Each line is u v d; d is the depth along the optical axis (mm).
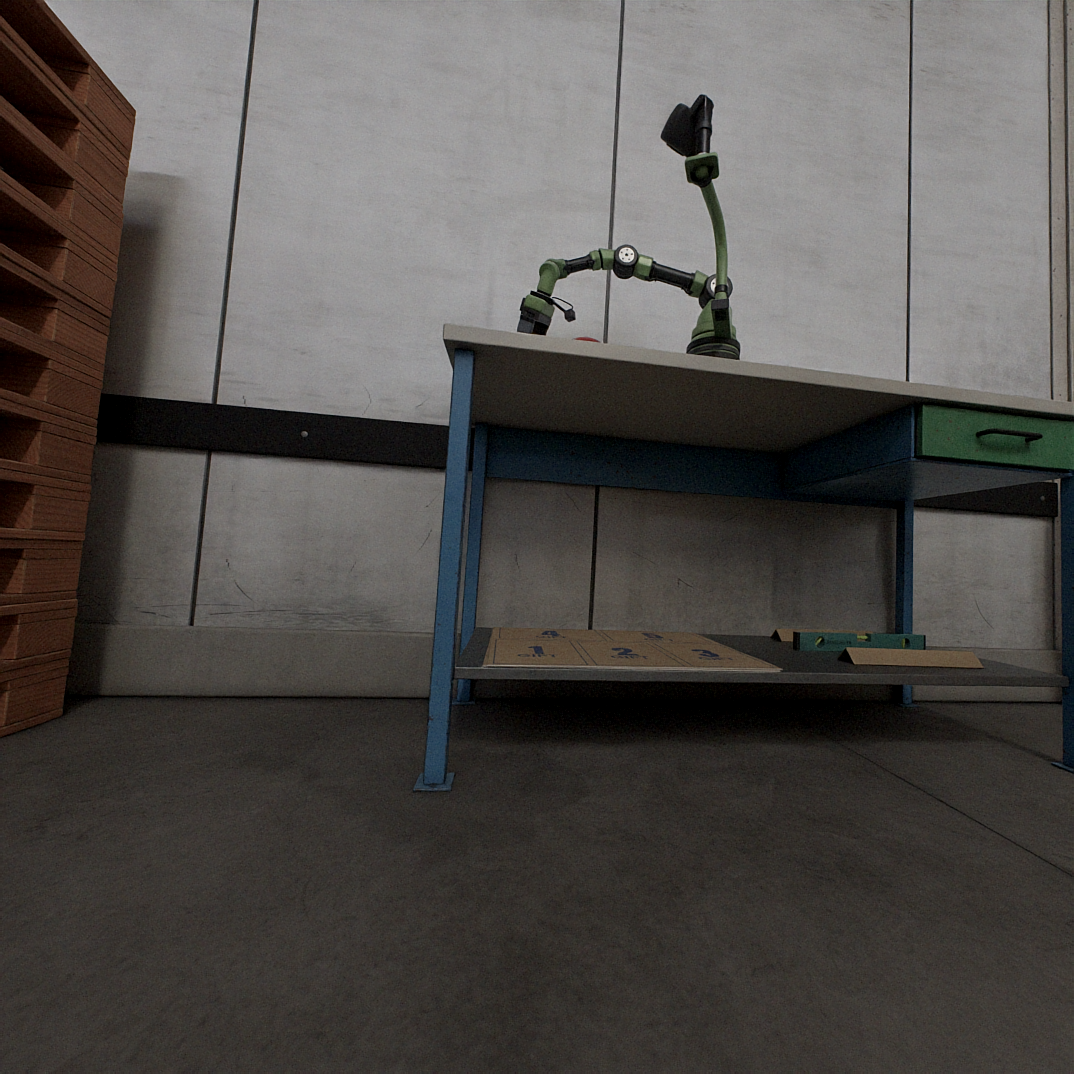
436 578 1538
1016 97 2022
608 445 1602
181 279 1465
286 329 1506
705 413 1308
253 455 1470
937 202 1928
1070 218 2002
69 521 1165
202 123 1499
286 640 1423
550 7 1707
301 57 1558
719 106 1794
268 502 1470
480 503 1494
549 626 1587
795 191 1826
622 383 1122
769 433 1466
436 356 1576
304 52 1561
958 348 1907
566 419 1431
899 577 1740
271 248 1511
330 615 1481
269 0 1552
